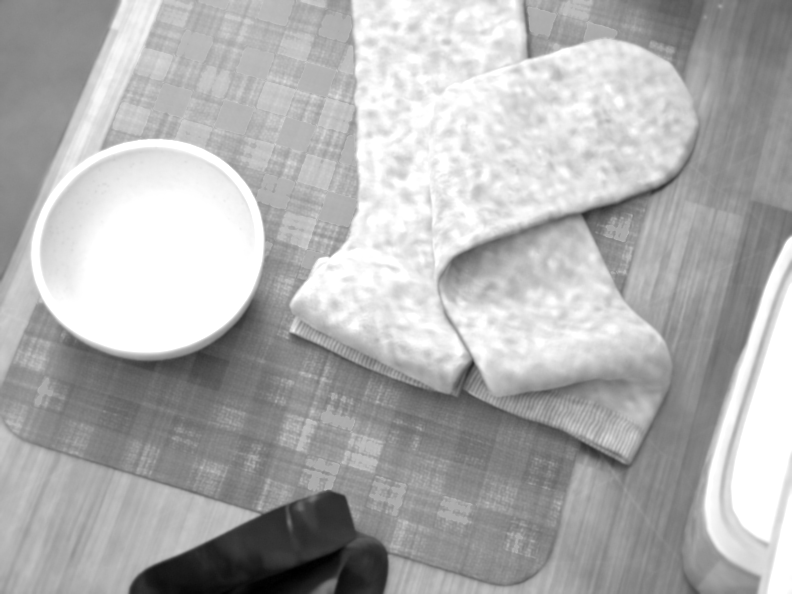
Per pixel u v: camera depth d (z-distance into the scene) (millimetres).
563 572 850
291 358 890
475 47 952
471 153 903
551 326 879
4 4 2024
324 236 916
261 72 954
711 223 922
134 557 852
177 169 892
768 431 755
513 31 953
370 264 892
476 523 857
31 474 868
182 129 940
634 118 936
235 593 817
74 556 852
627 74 947
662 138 932
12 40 2005
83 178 878
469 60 948
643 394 878
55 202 866
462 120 912
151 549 854
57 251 877
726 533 737
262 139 938
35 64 1993
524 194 899
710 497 743
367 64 949
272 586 818
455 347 860
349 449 872
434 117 919
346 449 872
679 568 851
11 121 1965
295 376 886
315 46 960
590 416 867
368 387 884
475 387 877
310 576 810
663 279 909
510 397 875
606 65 949
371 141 931
